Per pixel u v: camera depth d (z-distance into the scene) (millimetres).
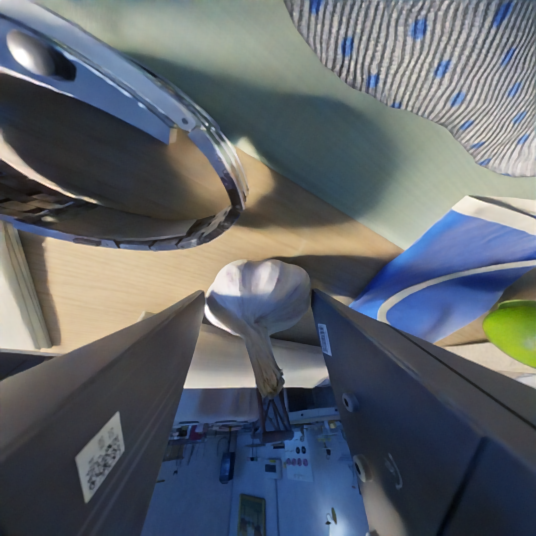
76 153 62
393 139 64
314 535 2428
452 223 83
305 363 168
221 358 123
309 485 2772
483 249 105
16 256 90
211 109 56
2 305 116
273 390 57
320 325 78
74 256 96
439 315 138
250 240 95
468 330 215
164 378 53
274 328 84
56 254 94
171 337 57
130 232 66
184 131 60
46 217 62
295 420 2529
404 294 133
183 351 65
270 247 100
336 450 2752
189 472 3618
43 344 165
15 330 140
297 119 59
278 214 85
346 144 65
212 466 3845
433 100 53
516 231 93
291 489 2927
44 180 68
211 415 1038
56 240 88
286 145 64
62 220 64
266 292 75
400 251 108
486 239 99
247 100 55
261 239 95
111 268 104
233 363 128
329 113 58
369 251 107
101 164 65
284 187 76
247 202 79
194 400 1023
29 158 63
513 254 113
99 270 105
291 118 58
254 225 88
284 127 60
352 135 63
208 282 119
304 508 2666
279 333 188
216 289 80
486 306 143
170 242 65
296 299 80
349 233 96
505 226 90
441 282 129
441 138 65
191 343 71
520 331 127
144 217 77
